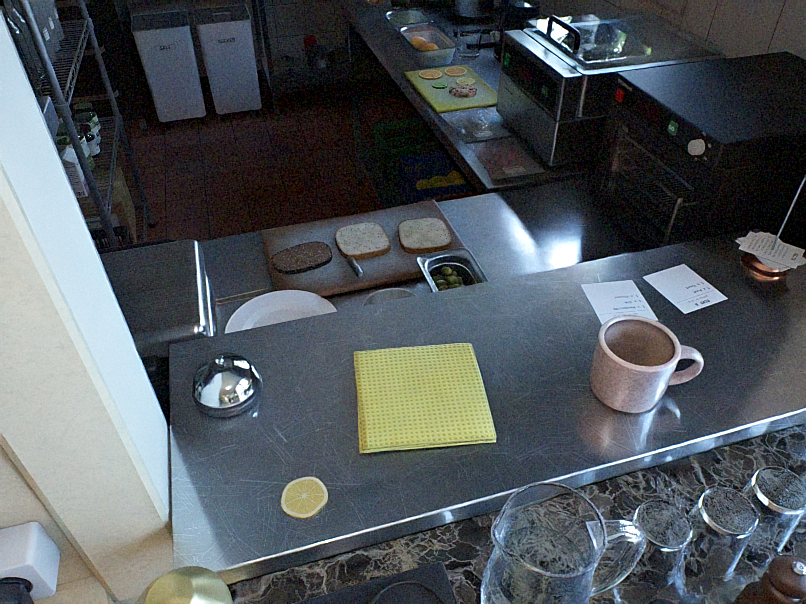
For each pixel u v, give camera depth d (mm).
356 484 671
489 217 1389
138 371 644
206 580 549
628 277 933
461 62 2105
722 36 1524
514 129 1682
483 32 2310
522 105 1608
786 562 651
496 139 1674
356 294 1193
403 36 2122
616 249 1293
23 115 440
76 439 528
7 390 470
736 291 906
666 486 848
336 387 776
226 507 652
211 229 2963
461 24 2411
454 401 743
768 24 1390
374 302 1062
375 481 674
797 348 817
